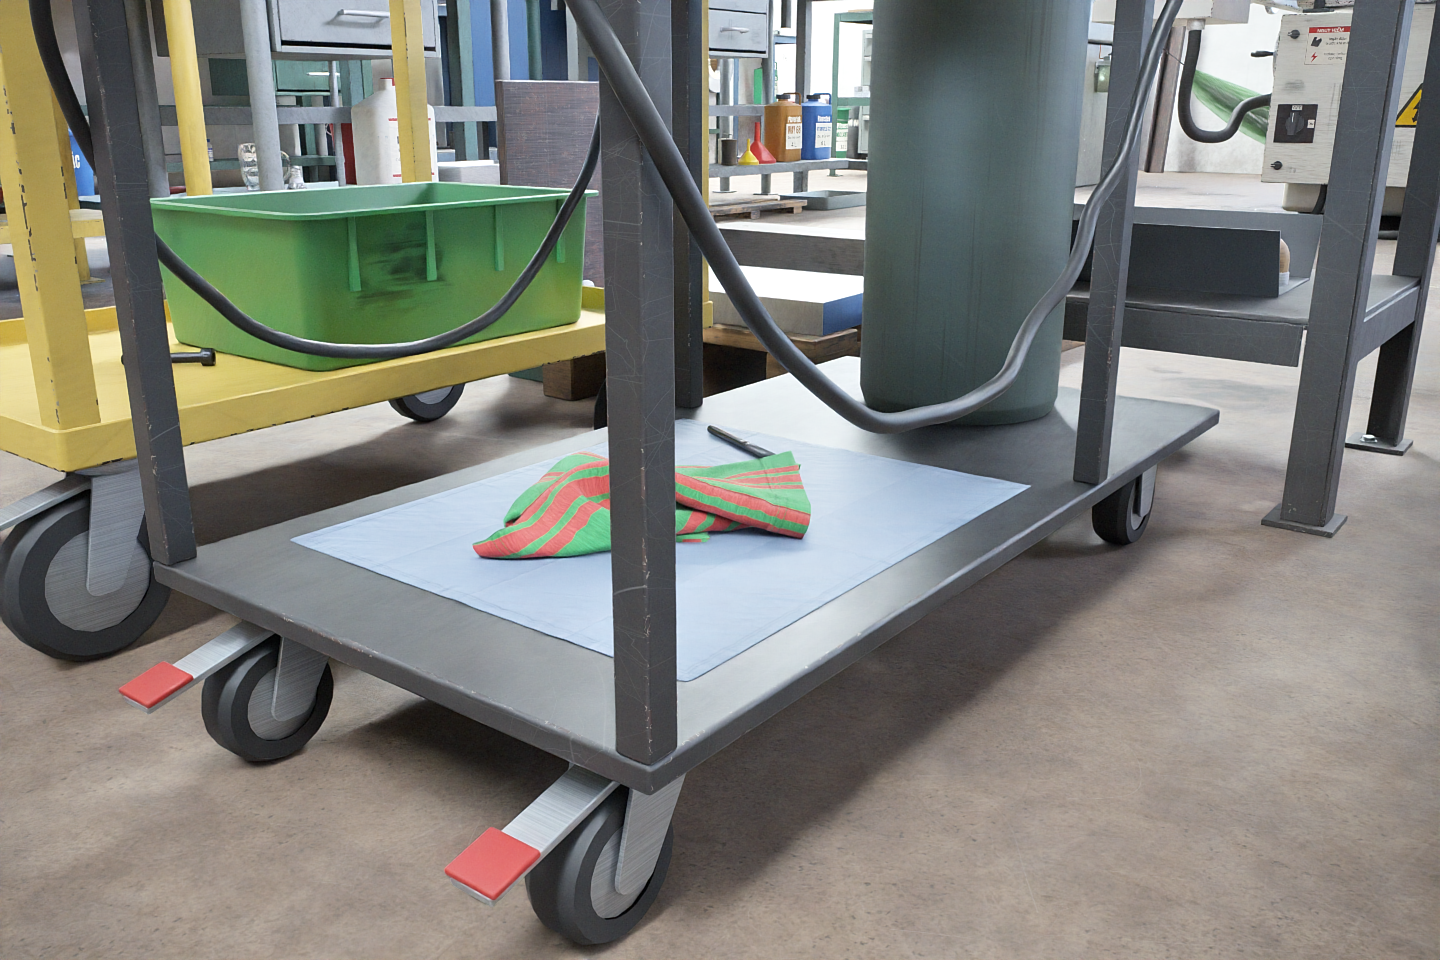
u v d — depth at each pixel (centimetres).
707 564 73.7
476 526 80.3
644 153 44.2
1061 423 106.5
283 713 74.7
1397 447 143.4
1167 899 63.0
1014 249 100.9
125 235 67.9
